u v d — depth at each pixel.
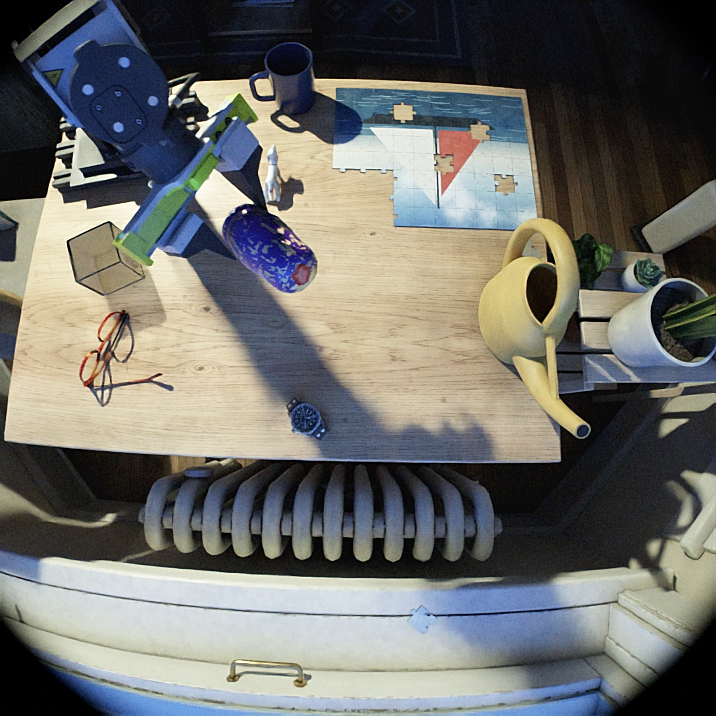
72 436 0.593
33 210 1.003
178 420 0.601
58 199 0.672
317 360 0.621
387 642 0.619
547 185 1.509
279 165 0.687
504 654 0.615
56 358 0.616
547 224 0.482
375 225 0.666
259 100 0.680
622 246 1.464
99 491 1.269
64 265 0.648
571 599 0.633
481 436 0.602
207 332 0.628
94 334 0.625
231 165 0.372
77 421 0.597
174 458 1.296
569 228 1.474
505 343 0.563
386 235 0.663
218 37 1.633
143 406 0.604
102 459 1.290
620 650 0.567
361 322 0.634
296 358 0.621
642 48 1.681
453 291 0.645
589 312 0.725
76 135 0.658
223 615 0.624
